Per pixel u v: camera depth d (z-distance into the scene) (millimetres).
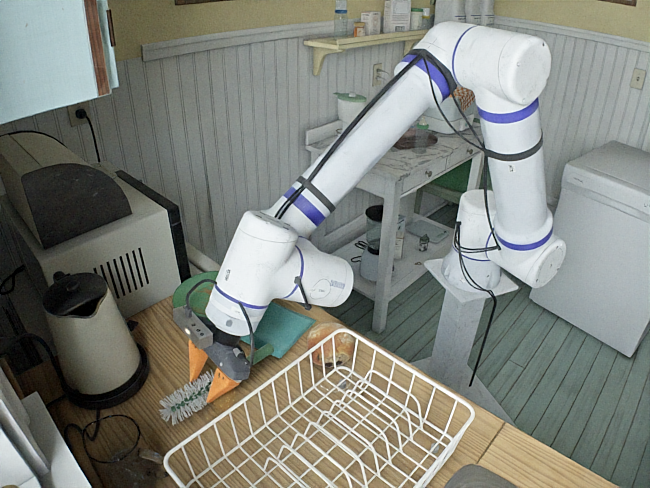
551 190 2911
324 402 813
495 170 1002
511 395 1890
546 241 1125
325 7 1852
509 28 2682
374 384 849
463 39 844
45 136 1061
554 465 682
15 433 428
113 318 763
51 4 450
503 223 1130
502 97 824
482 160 2408
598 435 1676
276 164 2004
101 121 1348
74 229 897
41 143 966
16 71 451
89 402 766
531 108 855
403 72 875
